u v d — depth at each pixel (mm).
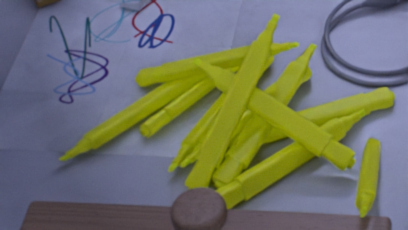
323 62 800
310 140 704
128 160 728
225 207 584
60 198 703
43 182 714
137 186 709
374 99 753
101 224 608
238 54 746
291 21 839
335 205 691
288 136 711
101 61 808
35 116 763
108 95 778
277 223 605
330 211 687
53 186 711
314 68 795
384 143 733
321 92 775
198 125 735
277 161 701
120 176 716
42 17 851
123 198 701
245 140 715
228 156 708
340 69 794
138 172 719
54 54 816
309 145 703
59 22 846
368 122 749
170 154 730
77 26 841
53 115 764
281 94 736
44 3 860
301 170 716
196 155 699
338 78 786
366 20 838
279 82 742
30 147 740
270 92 737
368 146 697
